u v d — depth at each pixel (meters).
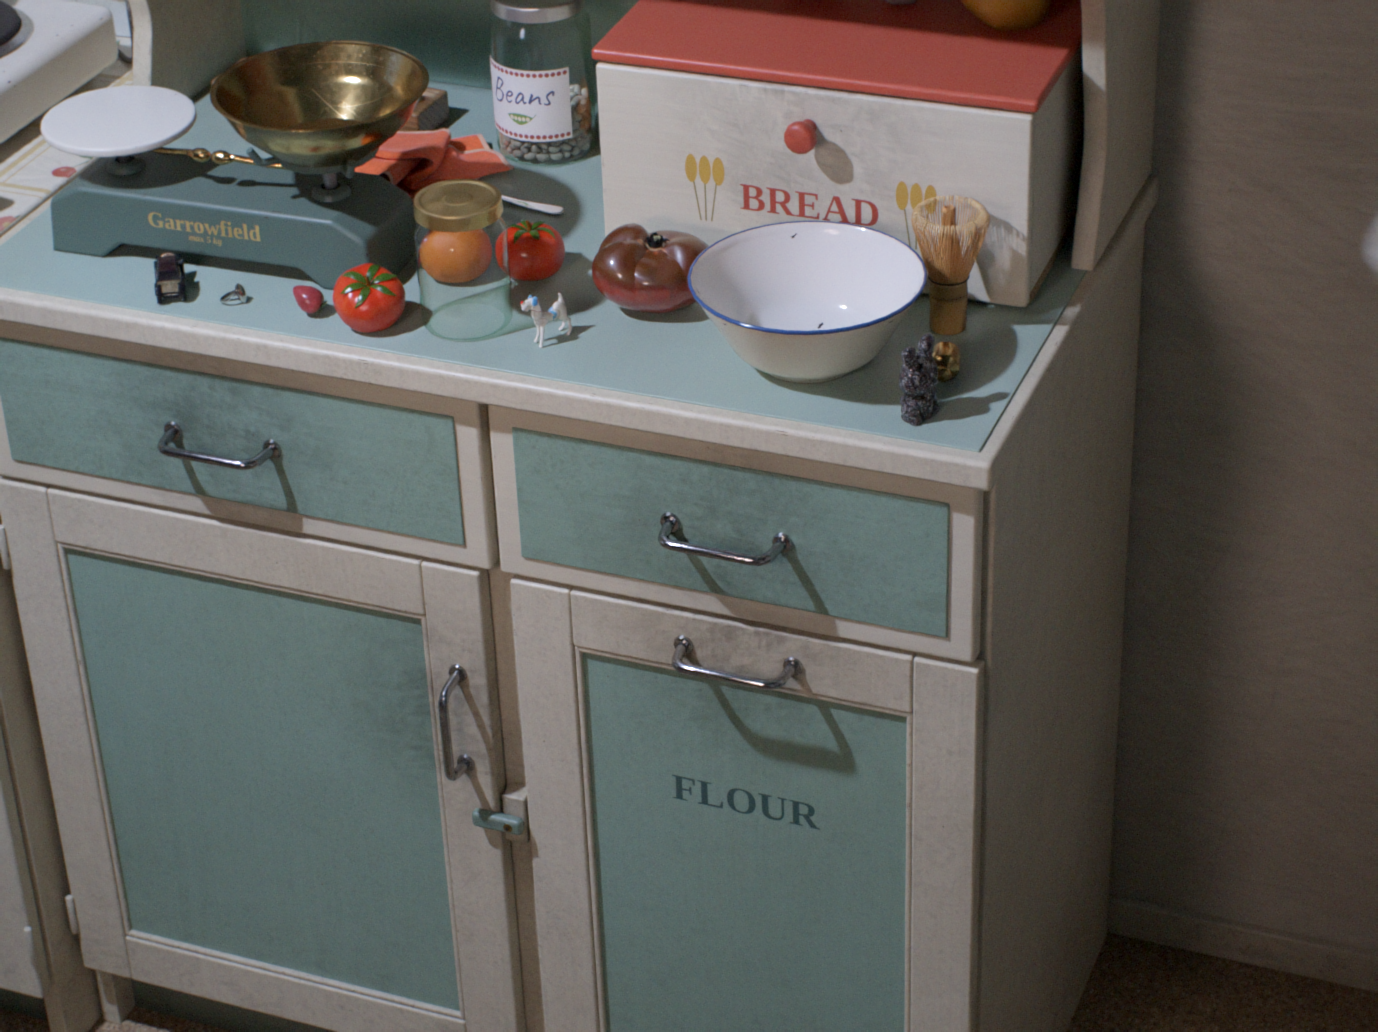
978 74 2.348
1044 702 2.567
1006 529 2.320
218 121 2.774
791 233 2.383
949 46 2.396
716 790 2.511
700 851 2.554
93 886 2.871
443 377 2.359
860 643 2.371
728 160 2.426
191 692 2.691
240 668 2.651
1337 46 2.487
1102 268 2.464
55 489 2.619
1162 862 3.001
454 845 2.654
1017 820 2.546
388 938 2.760
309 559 2.542
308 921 2.790
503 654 2.542
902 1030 2.572
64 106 2.539
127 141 2.473
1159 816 2.973
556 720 2.529
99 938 2.908
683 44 2.420
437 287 2.474
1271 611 2.798
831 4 2.479
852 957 2.550
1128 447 2.724
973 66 2.361
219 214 2.474
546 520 2.417
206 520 2.567
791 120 2.386
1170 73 2.556
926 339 2.238
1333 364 2.640
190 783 2.754
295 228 2.454
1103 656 2.783
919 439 2.236
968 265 2.335
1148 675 2.889
